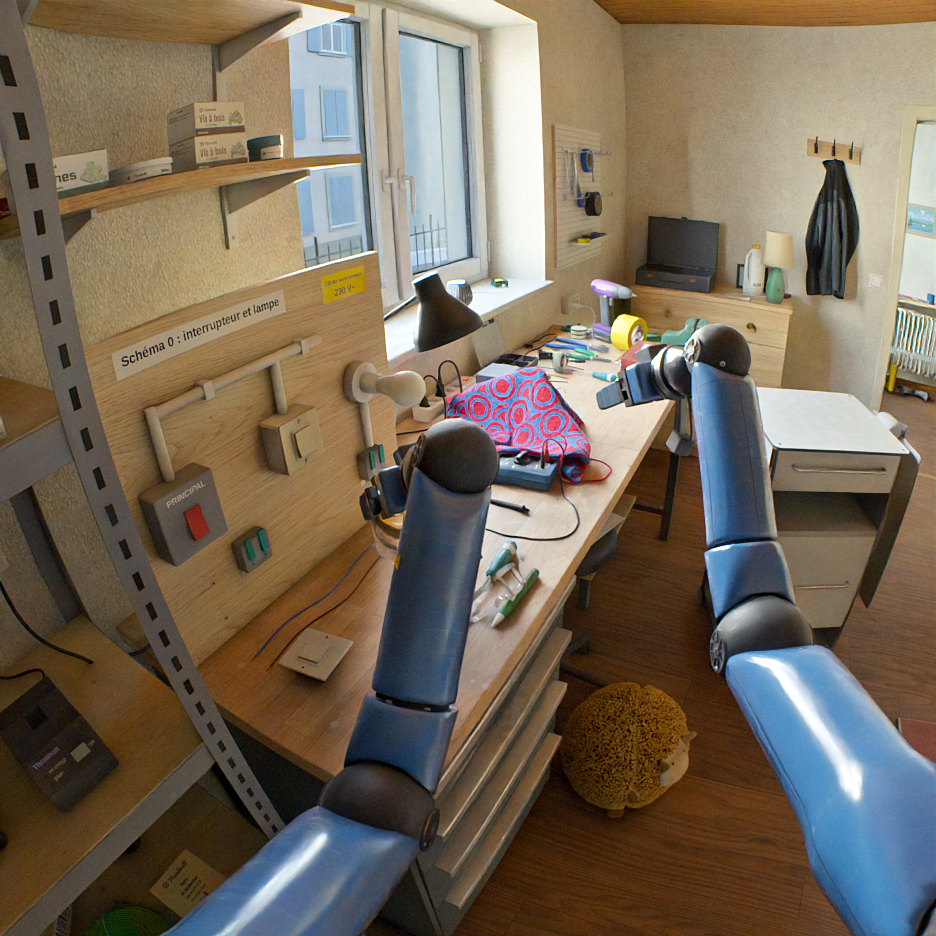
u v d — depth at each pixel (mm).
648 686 1491
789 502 1626
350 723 720
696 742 1585
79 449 418
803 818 282
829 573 1550
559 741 1298
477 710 751
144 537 687
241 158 687
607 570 2356
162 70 699
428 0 1426
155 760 571
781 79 2301
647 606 2150
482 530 505
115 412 615
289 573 963
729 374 580
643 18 2378
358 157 858
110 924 645
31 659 692
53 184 330
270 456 859
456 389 1655
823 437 1403
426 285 1013
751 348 2726
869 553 1498
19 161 300
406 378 945
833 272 2563
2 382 527
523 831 1379
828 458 1376
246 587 876
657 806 1406
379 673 469
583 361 1927
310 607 926
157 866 783
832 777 274
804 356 2988
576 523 1110
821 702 332
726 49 2357
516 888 1223
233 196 899
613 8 2250
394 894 920
